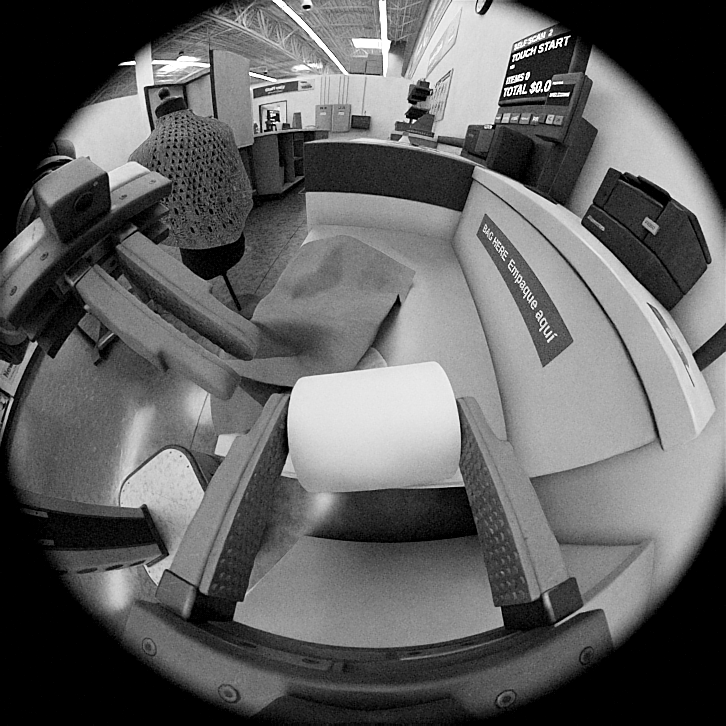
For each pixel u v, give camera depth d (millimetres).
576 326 146
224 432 194
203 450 697
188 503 393
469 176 339
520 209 209
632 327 83
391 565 348
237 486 57
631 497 162
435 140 1506
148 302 1008
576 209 342
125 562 143
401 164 340
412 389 101
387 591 228
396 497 704
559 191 326
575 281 143
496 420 234
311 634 105
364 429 92
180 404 781
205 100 812
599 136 160
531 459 182
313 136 2399
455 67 738
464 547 435
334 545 473
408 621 141
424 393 98
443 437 90
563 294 161
